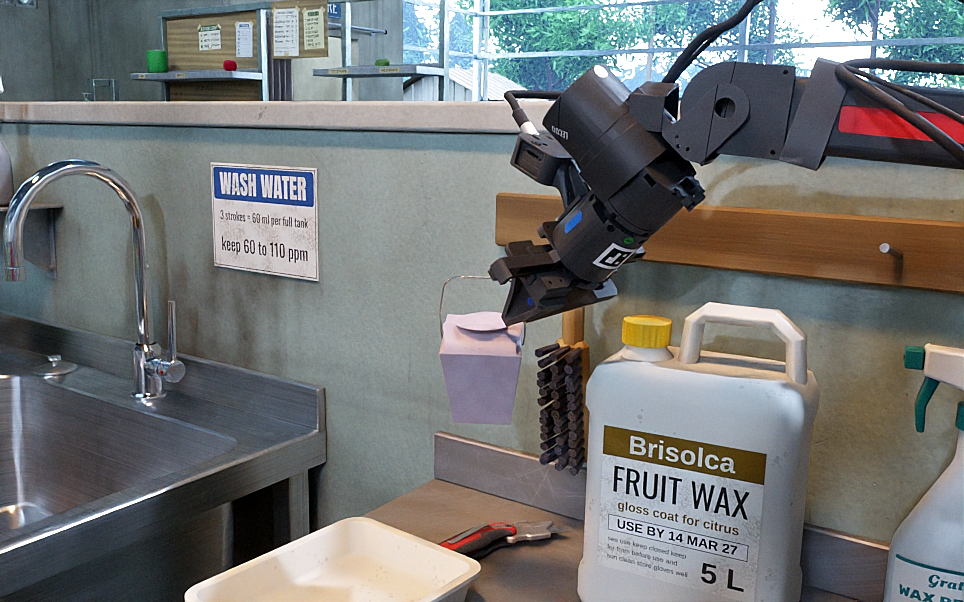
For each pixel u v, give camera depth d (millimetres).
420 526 983
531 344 1025
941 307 780
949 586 698
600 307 968
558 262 683
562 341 941
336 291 1186
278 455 1163
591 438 789
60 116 1460
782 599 741
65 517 944
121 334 1475
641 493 768
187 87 6007
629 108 620
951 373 687
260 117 1200
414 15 44029
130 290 1443
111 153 1417
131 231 1418
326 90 9251
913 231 767
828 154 583
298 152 1187
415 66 4580
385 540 885
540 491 1029
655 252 903
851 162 803
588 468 798
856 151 575
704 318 767
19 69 8069
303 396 1228
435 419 1122
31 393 1463
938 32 19845
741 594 740
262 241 1248
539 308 679
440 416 1117
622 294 951
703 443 734
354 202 1144
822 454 857
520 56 13476
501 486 1060
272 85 7177
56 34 8209
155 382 1351
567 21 21523
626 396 757
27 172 1561
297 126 1166
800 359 736
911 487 816
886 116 566
